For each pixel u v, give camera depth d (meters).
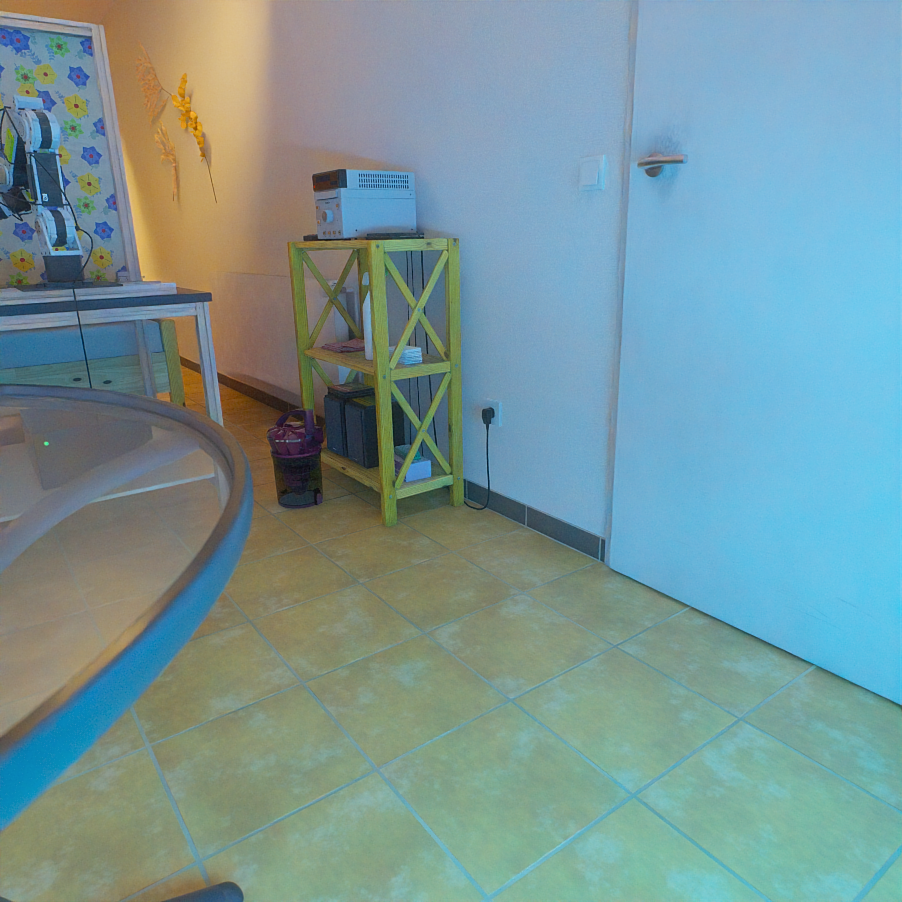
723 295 1.490
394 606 1.772
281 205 3.284
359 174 2.151
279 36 2.971
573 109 1.757
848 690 1.411
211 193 4.031
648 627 1.652
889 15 1.148
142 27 4.480
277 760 1.258
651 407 1.704
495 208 2.067
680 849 1.058
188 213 4.450
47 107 2.335
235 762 1.256
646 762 1.233
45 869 1.050
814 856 1.041
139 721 1.370
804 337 1.366
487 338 2.217
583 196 1.785
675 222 1.550
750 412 1.491
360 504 2.455
